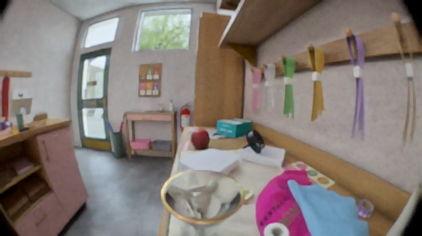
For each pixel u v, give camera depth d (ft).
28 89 2.359
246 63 2.840
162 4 6.315
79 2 3.418
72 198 1.957
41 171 1.240
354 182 0.453
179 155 1.347
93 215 2.322
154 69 6.846
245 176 0.964
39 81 3.177
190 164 0.987
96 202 2.917
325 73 0.862
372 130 0.396
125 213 2.937
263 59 2.064
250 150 1.288
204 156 1.149
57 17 2.904
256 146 1.133
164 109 7.300
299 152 1.183
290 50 1.338
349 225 0.182
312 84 1.055
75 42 5.681
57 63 4.468
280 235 0.220
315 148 0.967
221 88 2.951
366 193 0.308
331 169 0.722
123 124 7.145
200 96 2.929
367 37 0.296
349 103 0.624
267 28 1.510
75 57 5.990
